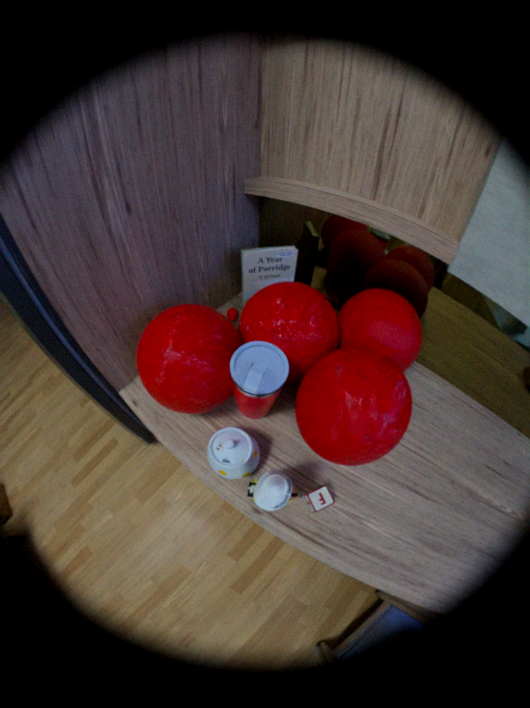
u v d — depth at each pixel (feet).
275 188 1.468
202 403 1.215
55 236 0.724
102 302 1.173
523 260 0.694
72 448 2.719
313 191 1.323
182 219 1.353
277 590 1.757
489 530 0.830
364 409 0.929
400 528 1.008
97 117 0.520
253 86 0.951
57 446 2.678
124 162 0.791
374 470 1.296
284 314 1.275
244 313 1.452
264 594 1.719
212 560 2.002
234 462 1.117
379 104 0.754
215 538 2.208
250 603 1.629
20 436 2.606
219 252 1.849
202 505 2.493
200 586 1.741
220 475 1.193
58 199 0.635
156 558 1.916
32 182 0.486
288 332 1.265
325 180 1.383
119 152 0.731
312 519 1.111
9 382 3.304
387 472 1.278
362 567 0.873
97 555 1.752
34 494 2.044
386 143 0.928
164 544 2.067
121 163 0.782
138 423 2.501
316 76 0.785
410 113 0.695
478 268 0.945
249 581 1.838
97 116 0.517
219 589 1.738
